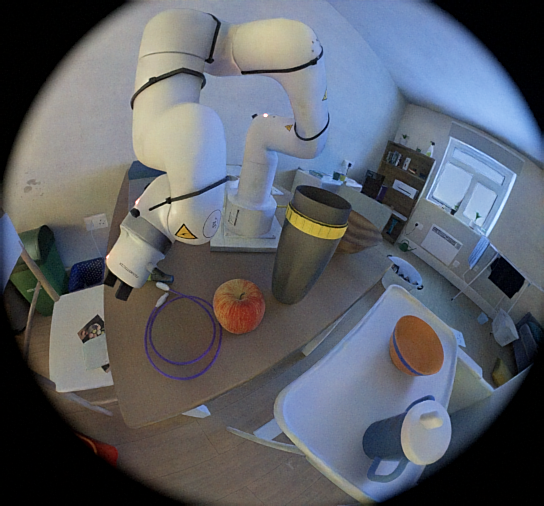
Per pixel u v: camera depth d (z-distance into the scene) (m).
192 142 0.136
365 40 0.967
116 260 0.158
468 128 1.374
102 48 0.252
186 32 0.082
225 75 0.181
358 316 1.238
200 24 0.085
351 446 0.112
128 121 0.593
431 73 0.951
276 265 0.281
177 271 0.307
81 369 0.216
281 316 0.288
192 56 0.106
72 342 0.254
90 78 0.315
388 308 0.336
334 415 0.151
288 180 1.561
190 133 0.132
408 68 1.107
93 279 0.806
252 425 0.529
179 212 0.171
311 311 0.310
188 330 0.222
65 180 0.487
